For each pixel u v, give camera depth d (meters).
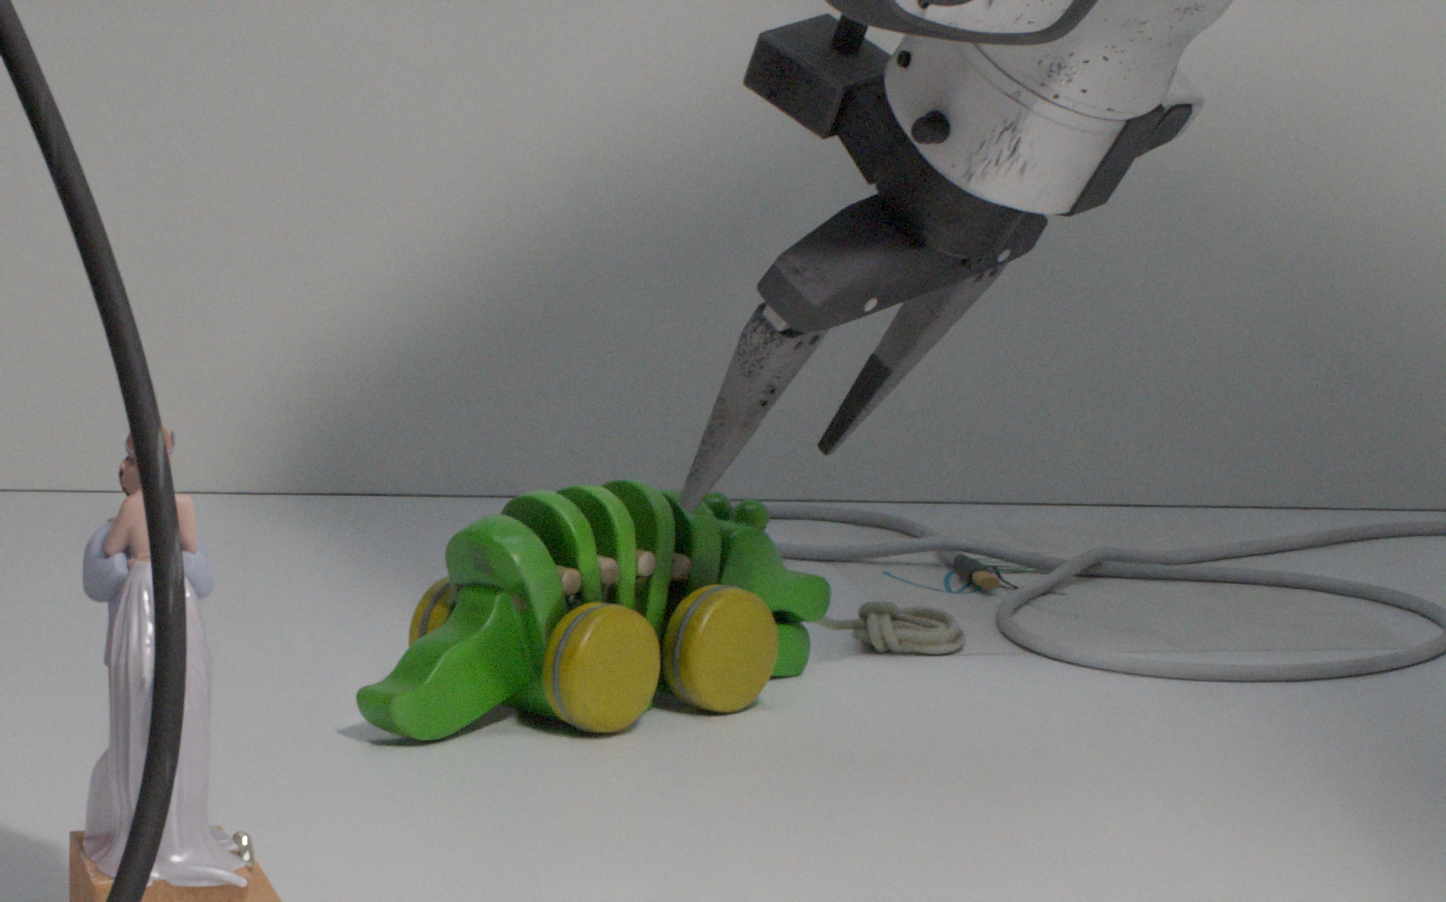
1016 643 1.762
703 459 1.542
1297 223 2.064
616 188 2.061
